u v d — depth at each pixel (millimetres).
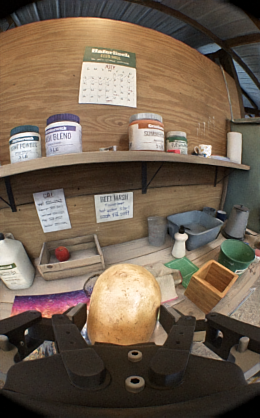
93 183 588
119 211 680
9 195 441
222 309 298
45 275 435
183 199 830
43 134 428
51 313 307
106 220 669
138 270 113
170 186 755
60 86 367
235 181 854
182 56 457
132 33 308
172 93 554
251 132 603
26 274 389
